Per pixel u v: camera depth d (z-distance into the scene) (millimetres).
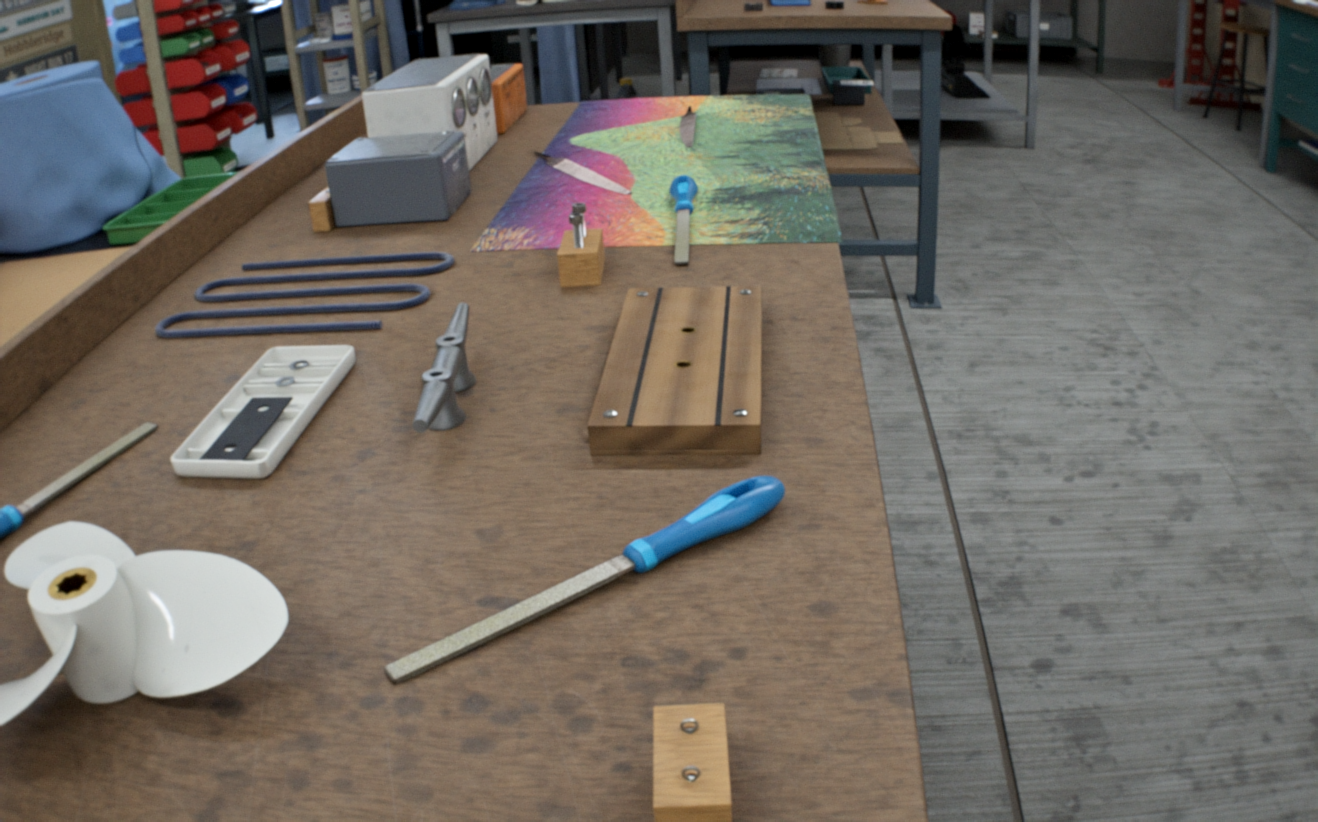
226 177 1766
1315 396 2468
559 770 462
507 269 1029
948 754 1553
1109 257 3386
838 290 937
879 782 443
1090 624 1791
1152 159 4510
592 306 933
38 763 456
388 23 5516
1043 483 2208
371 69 5670
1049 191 4057
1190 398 2499
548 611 559
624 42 7125
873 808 430
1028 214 3800
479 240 1111
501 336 887
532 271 1019
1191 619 1770
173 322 970
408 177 1155
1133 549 1974
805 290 941
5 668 521
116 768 457
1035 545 2016
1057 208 3860
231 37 7461
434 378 736
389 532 638
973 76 5329
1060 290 3143
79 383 863
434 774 460
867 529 616
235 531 645
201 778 454
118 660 494
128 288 992
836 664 515
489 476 691
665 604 566
